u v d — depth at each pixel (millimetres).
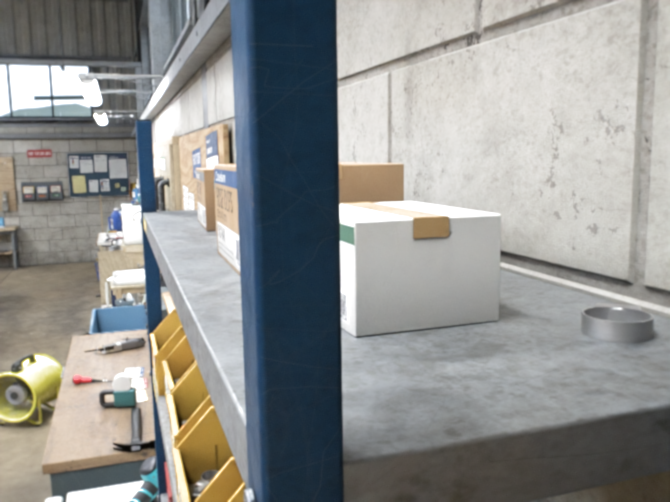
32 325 7220
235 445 293
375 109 914
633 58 456
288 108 202
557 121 540
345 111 1033
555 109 541
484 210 657
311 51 202
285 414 216
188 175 3078
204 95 2609
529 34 568
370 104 931
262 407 214
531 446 255
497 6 611
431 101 752
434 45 738
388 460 235
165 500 1340
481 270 407
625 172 471
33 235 11249
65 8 11116
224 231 663
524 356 345
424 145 776
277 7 197
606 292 501
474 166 670
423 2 755
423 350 359
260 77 198
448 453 243
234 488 656
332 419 222
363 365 335
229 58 2006
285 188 205
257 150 201
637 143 460
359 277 380
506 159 614
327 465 223
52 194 11186
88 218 11504
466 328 402
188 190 3120
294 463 219
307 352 215
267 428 215
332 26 203
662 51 432
